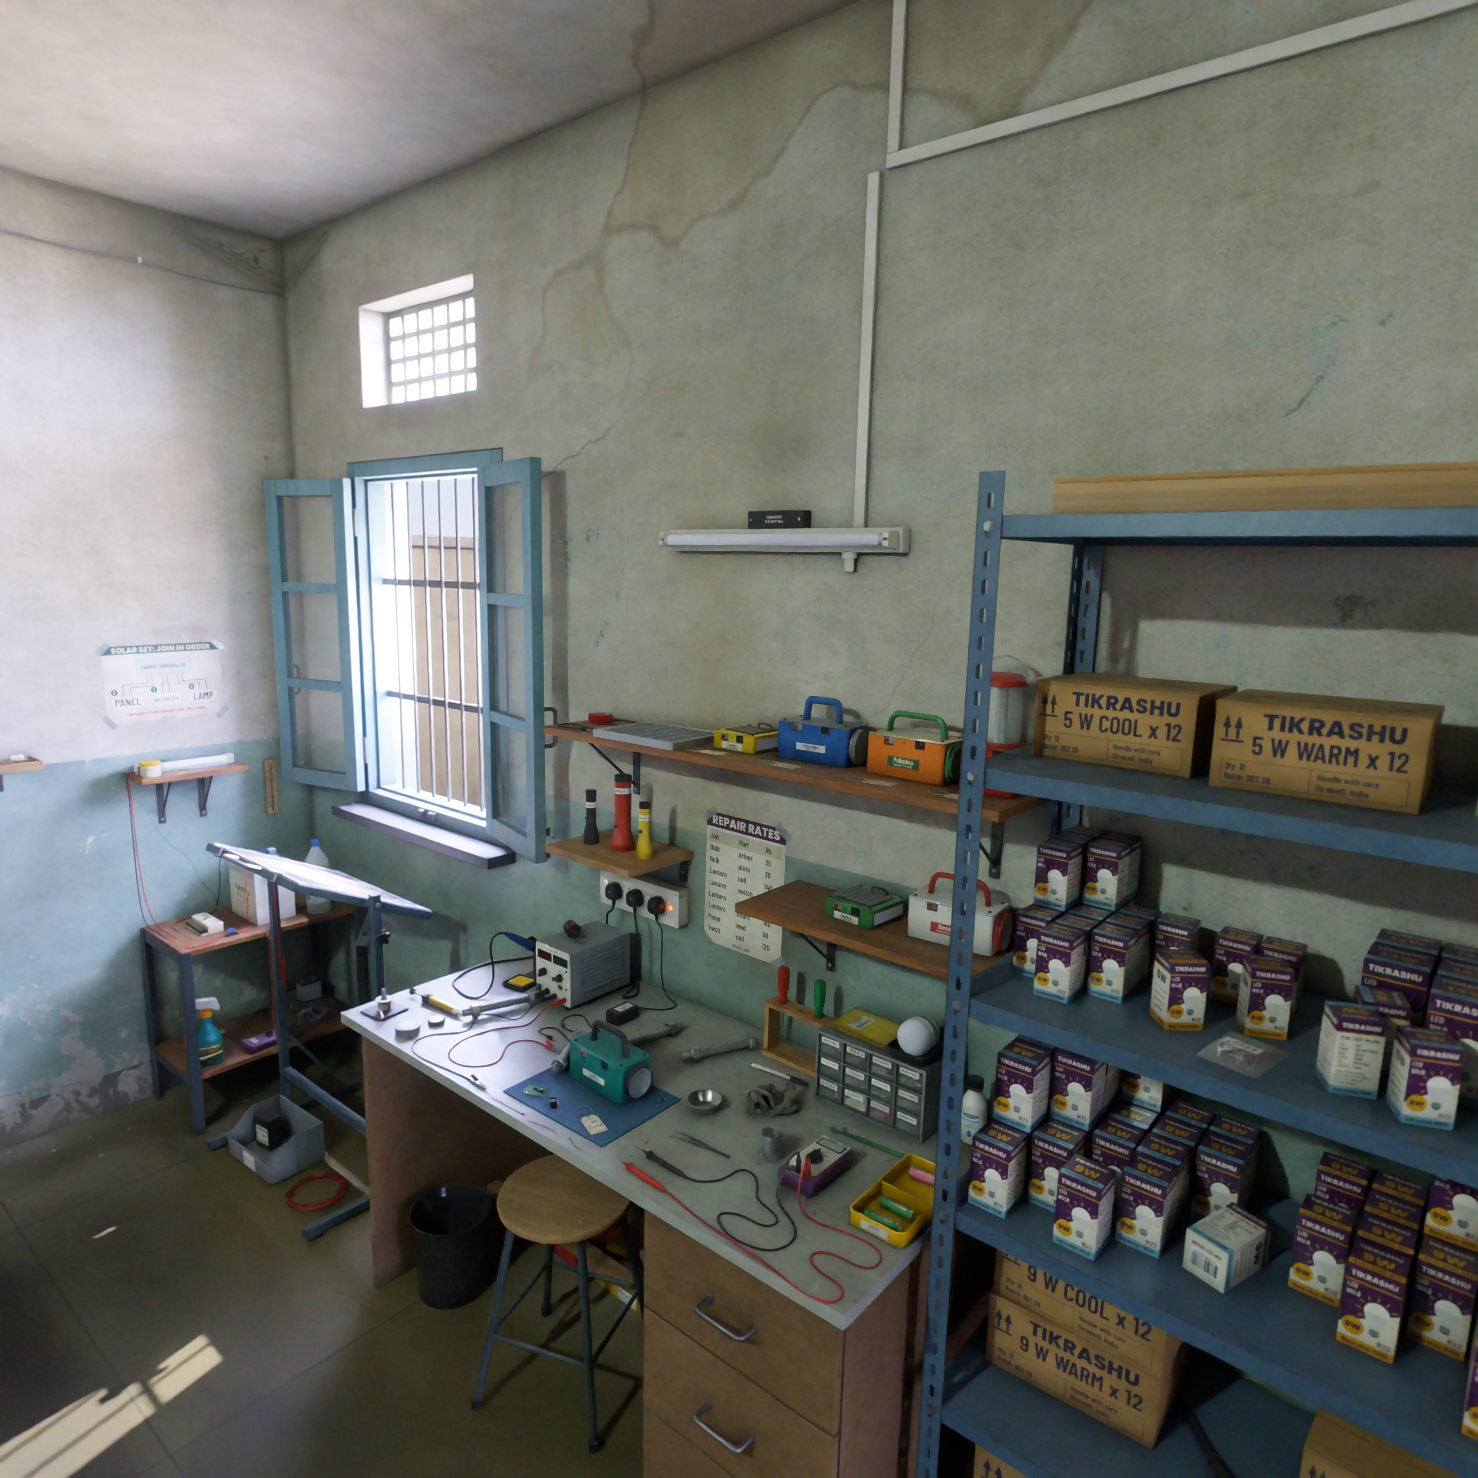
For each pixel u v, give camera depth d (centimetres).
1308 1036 138.3
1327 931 152.0
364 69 213.4
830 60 189.2
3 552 283.9
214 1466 199.1
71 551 296.8
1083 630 170.9
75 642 300.7
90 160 266.3
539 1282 252.2
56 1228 268.2
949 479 183.7
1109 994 148.4
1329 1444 140.0
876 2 181.6
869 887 202.4
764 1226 161.6
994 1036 191.9
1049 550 173.0
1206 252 151.4
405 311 306.1
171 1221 272.1
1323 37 137.6
